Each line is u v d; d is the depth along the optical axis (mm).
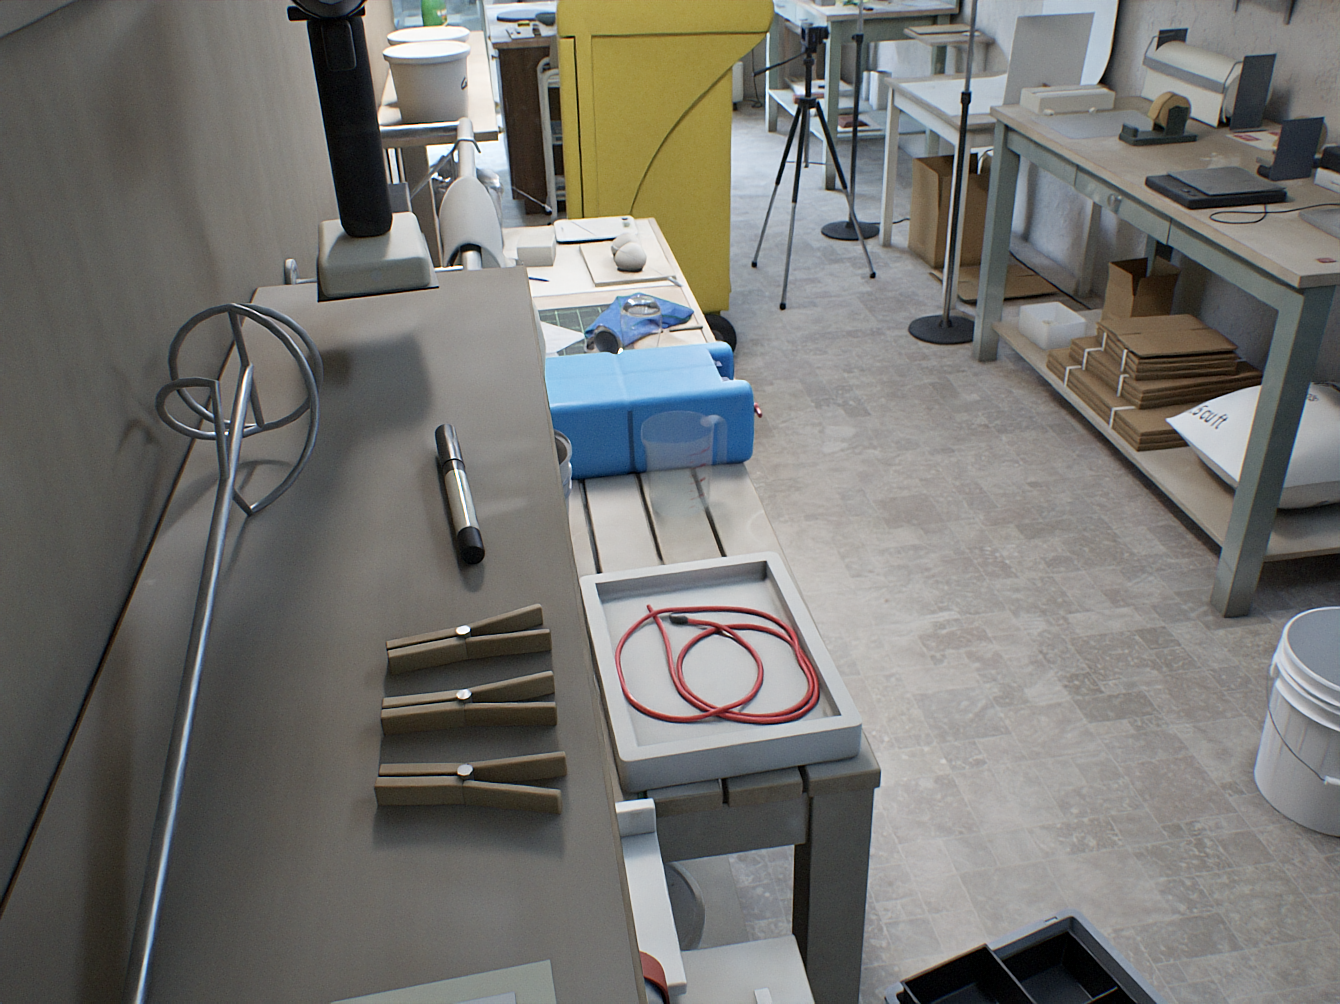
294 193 1207
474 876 421
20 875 429
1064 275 5114
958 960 1959
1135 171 3241
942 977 1961
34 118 531
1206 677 2783
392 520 636
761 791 1437
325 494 663
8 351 477
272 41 1173
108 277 608
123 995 370
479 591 575
